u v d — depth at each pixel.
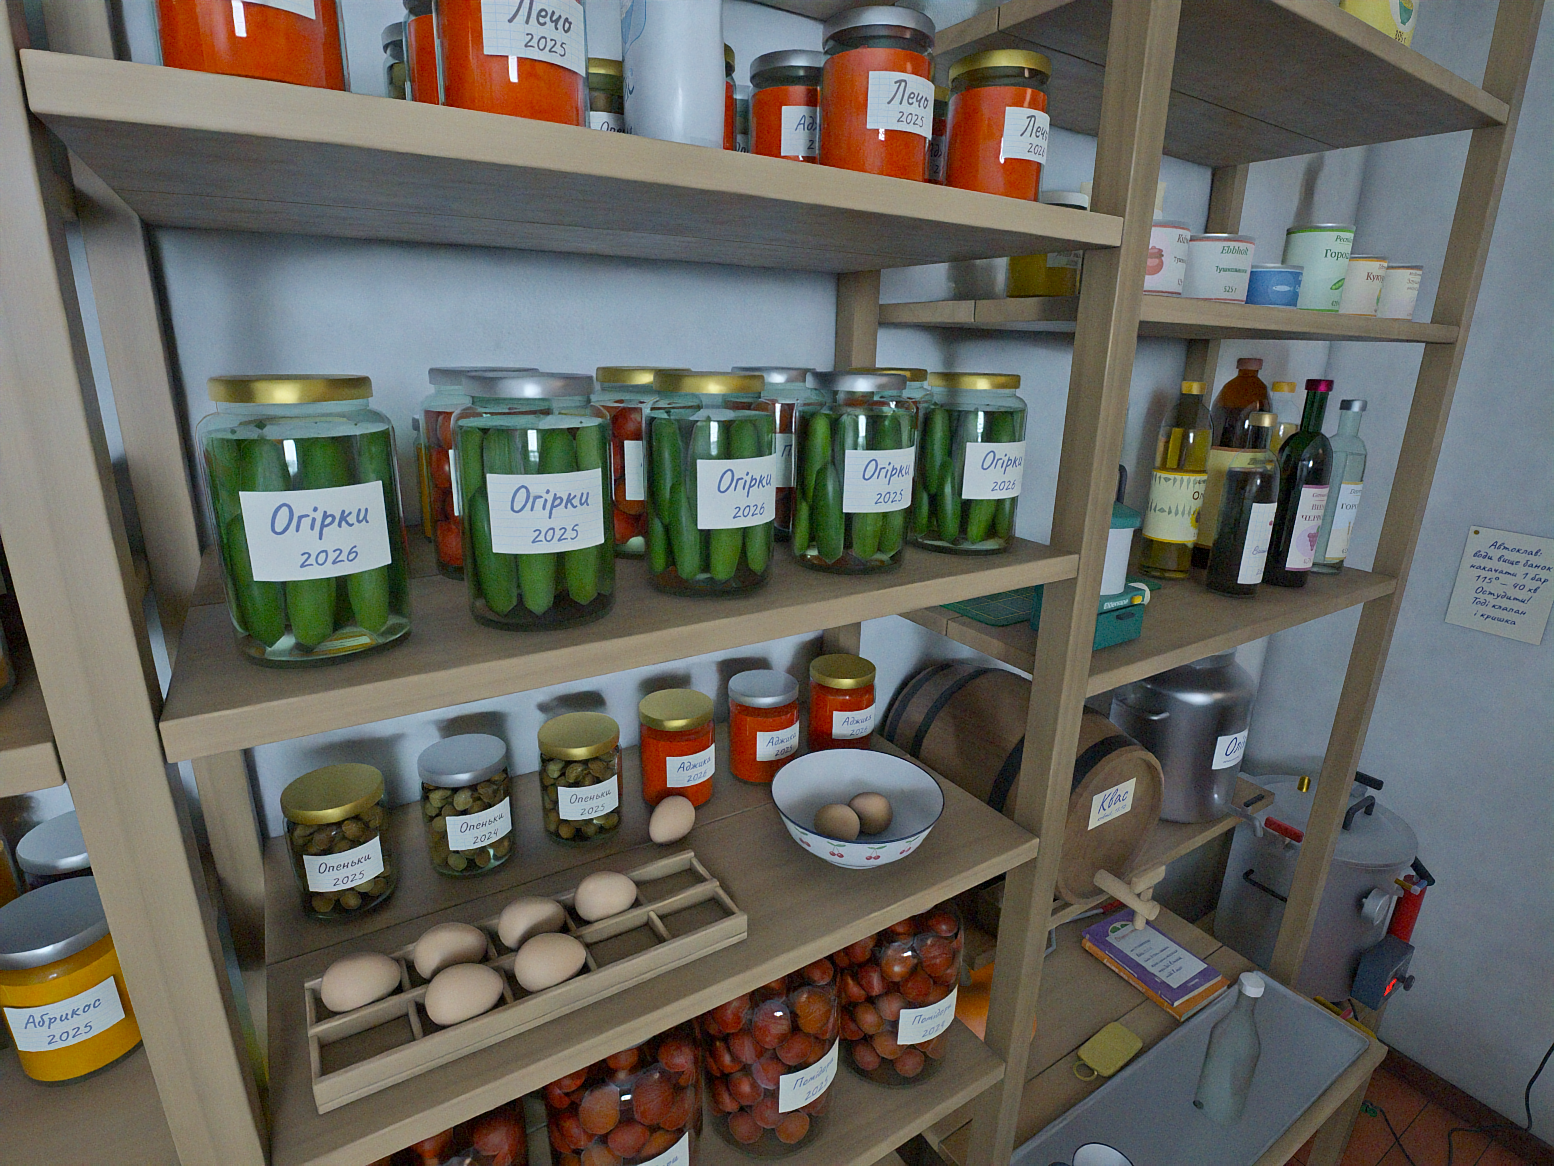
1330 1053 1.299
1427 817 1.711
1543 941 1.558
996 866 0.819
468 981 0.581
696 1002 0.638
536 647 0.498
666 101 0.496
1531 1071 1.598
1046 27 0.787
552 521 0.497
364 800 0.688
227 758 0.743
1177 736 1.286
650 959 0.644
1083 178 1.208
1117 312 0.695
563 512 0.500
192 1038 0.434
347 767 0.735
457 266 0.781
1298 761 1.934
